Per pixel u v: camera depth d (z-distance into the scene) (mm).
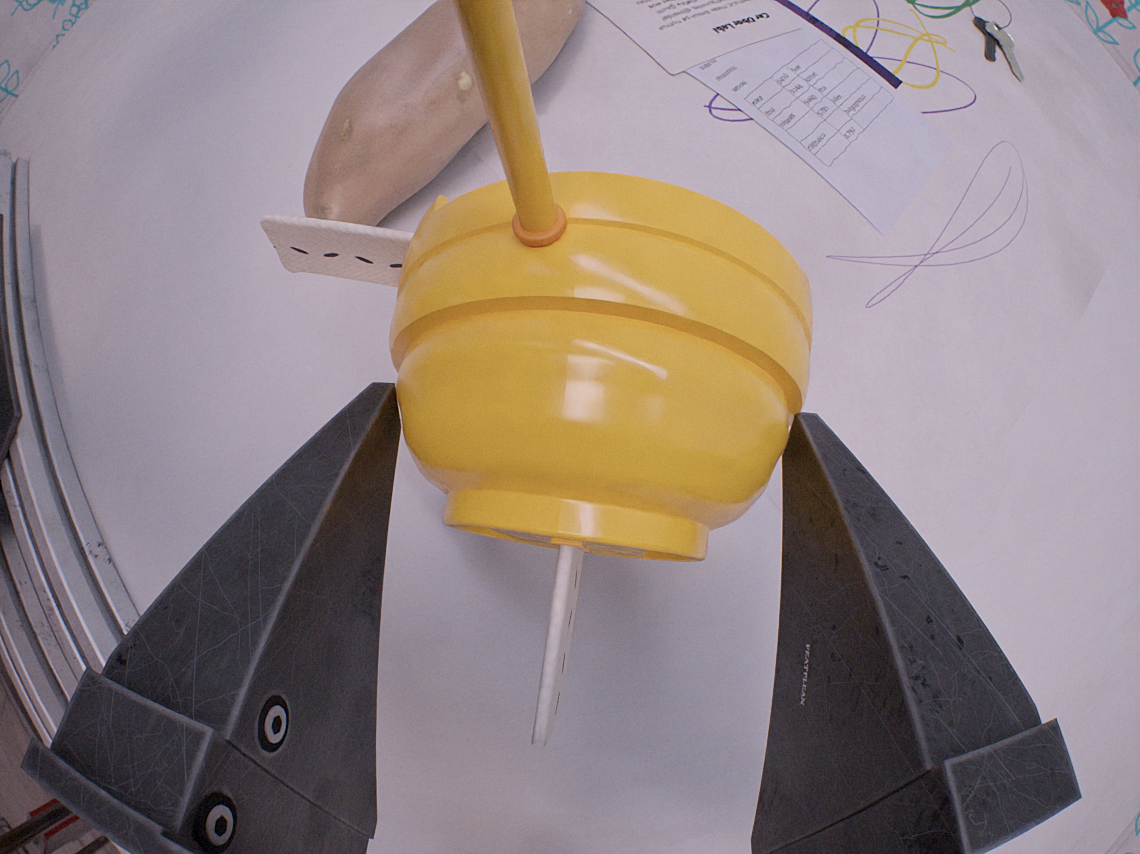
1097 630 157
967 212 171
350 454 82
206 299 190
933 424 170
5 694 988
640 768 171
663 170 180
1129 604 155
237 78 198
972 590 165
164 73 204
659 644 173
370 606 91
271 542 66
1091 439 163
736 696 170
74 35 229
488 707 176
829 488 82
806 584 87
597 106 183
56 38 226
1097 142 165
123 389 192
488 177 184
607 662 174
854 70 176
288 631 59
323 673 69
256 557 63
